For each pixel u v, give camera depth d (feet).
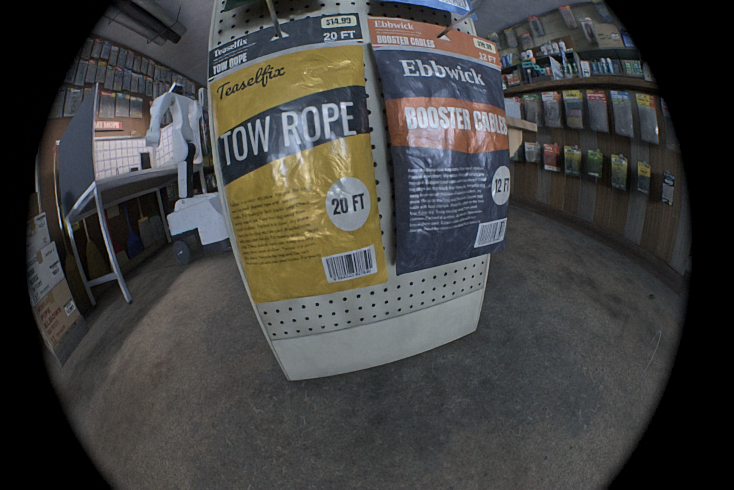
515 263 2.341
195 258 4.274
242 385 1.303
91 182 1.332
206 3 2.860
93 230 2.505
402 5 0.684
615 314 0.896
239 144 0.611
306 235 0.743
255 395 1.231
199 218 3.691
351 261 0.842
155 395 0.956
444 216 0.850
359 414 1.104
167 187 6.818
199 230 3.772
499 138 0.747
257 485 0.601
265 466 0.733
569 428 0.475
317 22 0.537
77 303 1.418
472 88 0.679
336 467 0.774
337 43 0.585
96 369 0.754
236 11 0.537
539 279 1.908
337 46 0.587
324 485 0.665
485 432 0.783
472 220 0.895
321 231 0.758
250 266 0.811
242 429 0.948
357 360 1.395
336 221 0.754
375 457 0.820
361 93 0.656
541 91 2.729
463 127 0.716
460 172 0.781
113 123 2.729
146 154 3.346
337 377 1.398
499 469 0.532
